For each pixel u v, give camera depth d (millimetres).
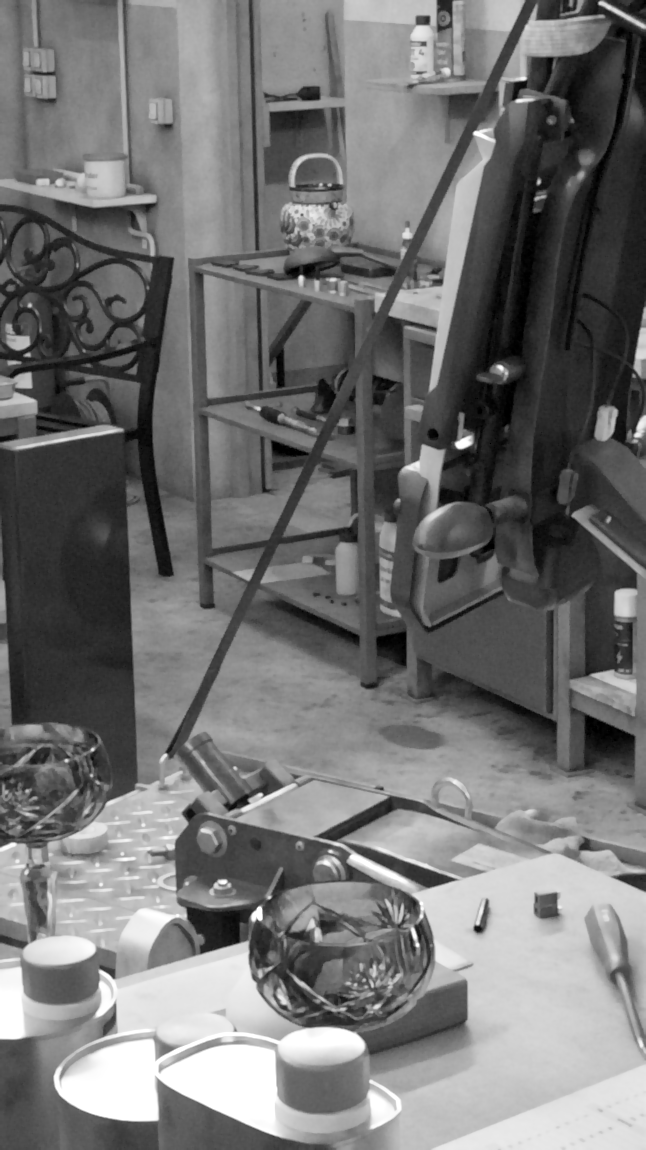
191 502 7424
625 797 4986
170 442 7494
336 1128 1049
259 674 5804
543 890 1691
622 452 2839
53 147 7904
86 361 6310
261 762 3504
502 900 1718
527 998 1568
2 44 7975
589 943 1647
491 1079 1464
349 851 2824
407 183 6162
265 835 2888
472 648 5322
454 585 2944
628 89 2760
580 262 2814
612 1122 1375
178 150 7178
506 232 2632
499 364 2691
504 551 2798
